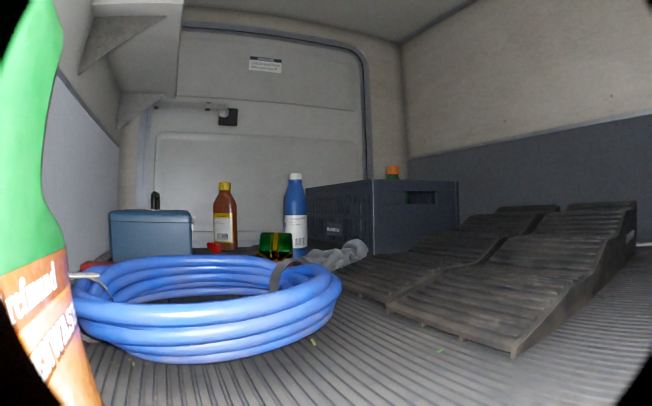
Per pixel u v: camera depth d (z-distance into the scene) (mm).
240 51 1169
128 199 939
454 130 1212
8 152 54
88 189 569
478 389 182
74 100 431
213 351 208
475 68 1100
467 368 219
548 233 514
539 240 445
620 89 592
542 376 173
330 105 1325
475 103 1112
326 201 988
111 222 550
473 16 1080
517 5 886
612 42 587
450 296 362
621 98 593
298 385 213
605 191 657
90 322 176
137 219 577
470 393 178
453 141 1218
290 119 1249
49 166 340
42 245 81
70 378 74
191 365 227
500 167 1013
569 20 711
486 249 528
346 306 429
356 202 839
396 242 796
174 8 495
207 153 1094
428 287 407
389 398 189
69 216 435
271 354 271
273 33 1222
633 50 524
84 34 411
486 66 1052
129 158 949
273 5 1148
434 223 860
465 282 387
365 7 1190
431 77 1321
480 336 256
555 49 782
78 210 492
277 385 209
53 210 356
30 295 62
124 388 157
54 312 81
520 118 936
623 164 602
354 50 1391
